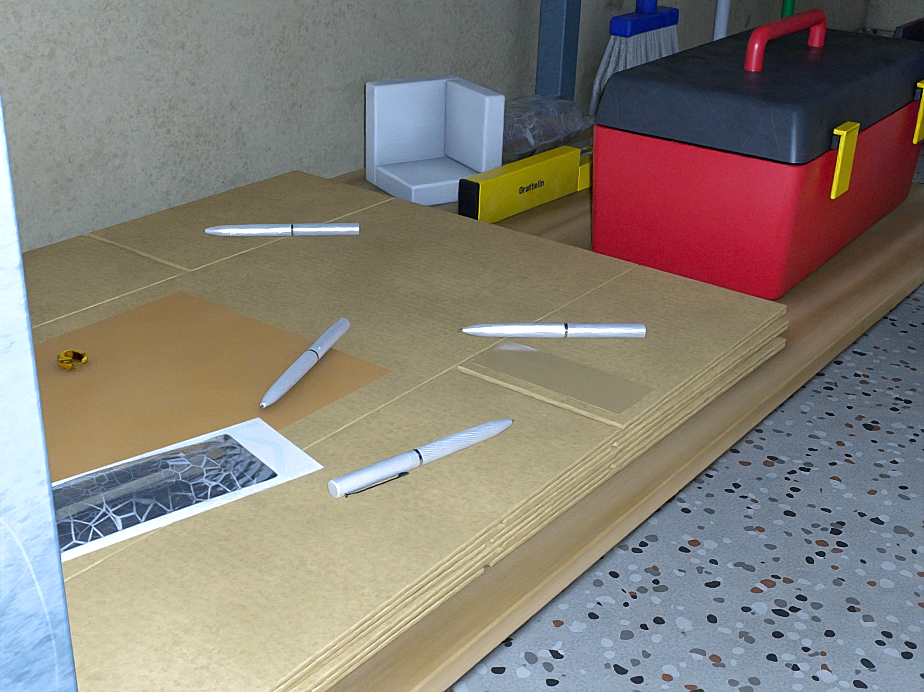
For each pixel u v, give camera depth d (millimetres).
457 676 611
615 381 819
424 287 961
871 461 1153
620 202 1090
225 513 656
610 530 715
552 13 1567
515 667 865
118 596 587
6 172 310
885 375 1328
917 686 861
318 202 1146
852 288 1079
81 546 622
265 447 720
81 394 775
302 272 982
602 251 1121
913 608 945
